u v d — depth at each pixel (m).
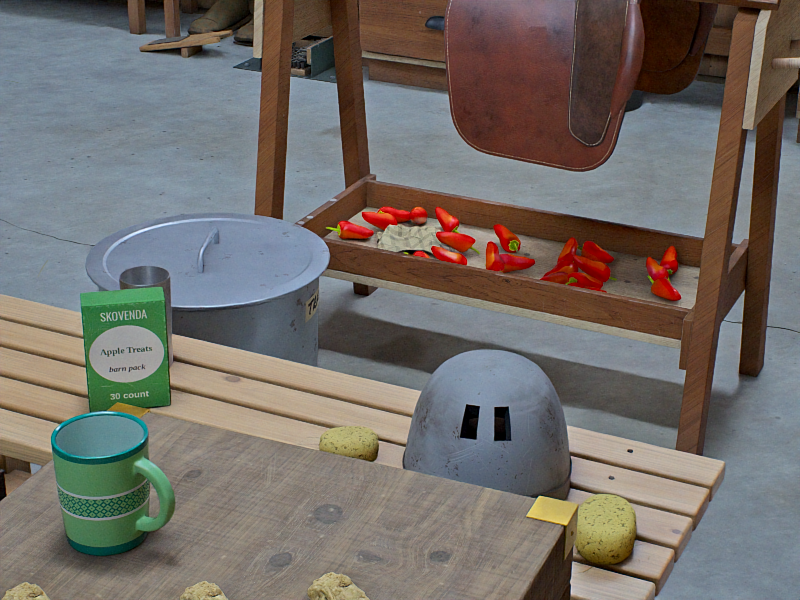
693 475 1.978
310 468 1.602
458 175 4.319
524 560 1.453
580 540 1.796
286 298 2.576
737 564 2.592
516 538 1.487
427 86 5.078
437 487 1.571
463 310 3.503
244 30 5.513
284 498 1.549
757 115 2.635
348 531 1.495
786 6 2.684
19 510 1.523
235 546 1.470
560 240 3.242
